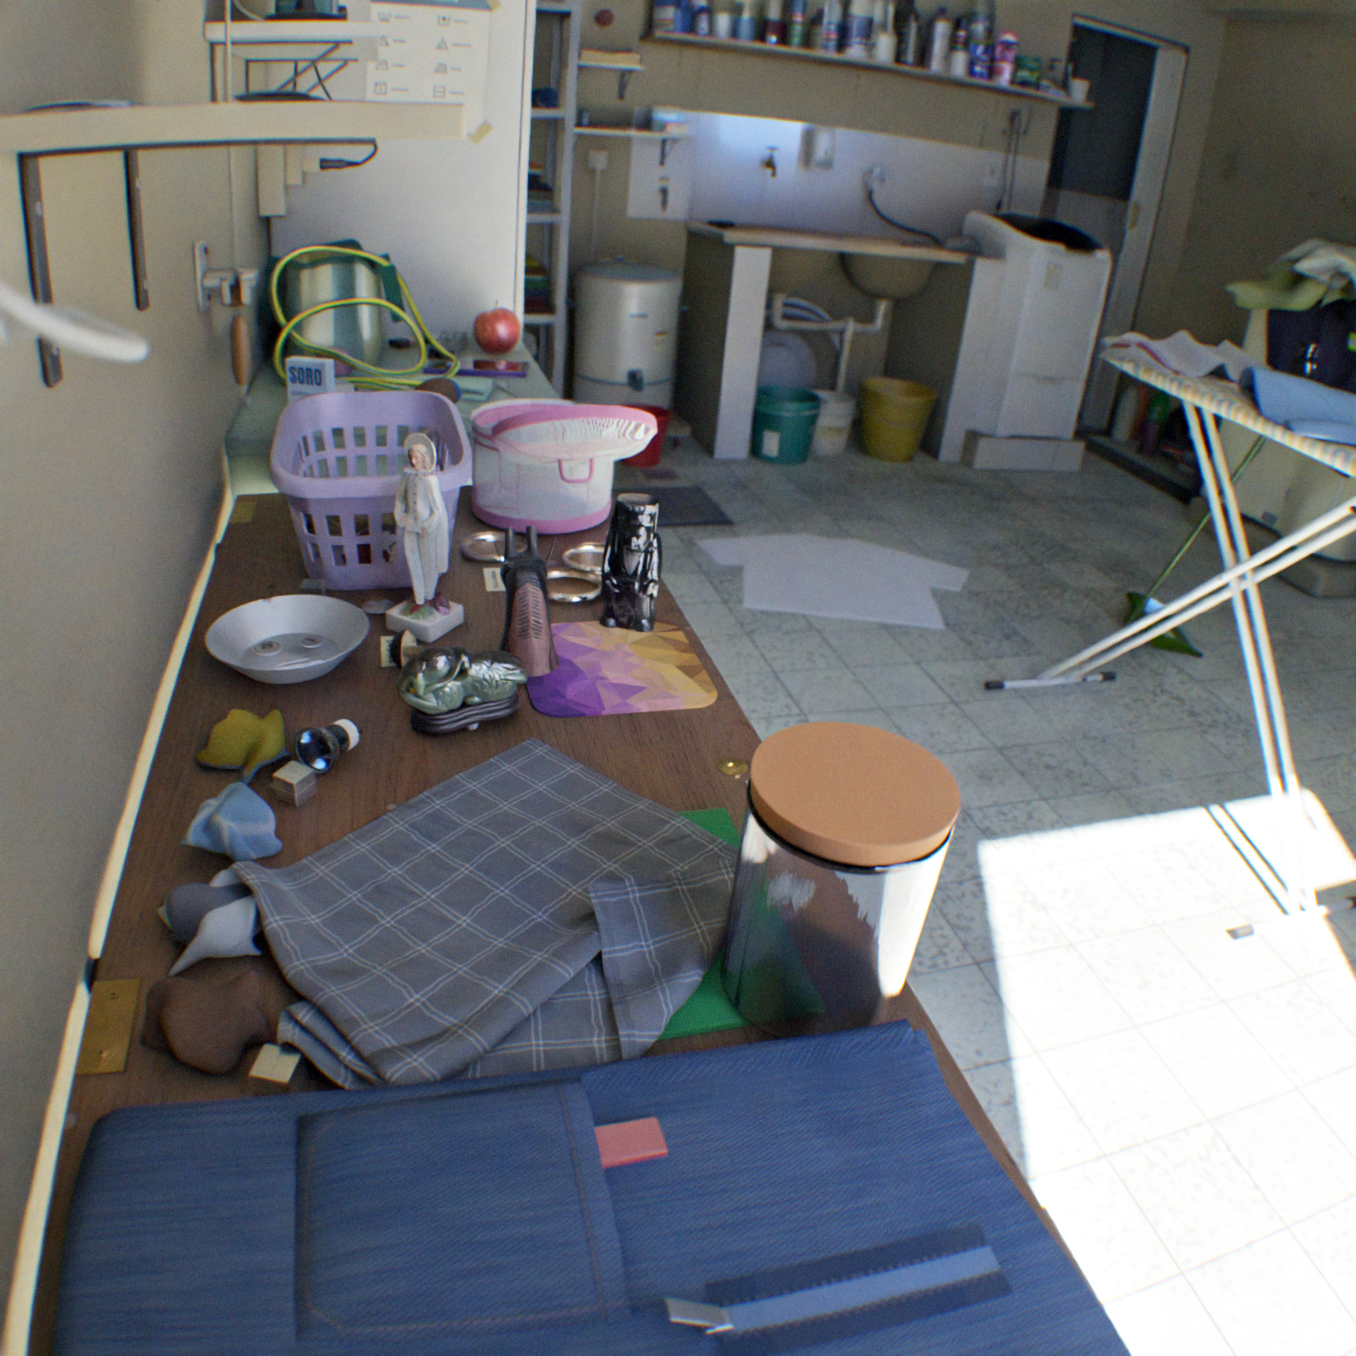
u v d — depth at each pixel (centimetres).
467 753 71.0
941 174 408.3
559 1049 48.4
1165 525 370.8
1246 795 208.6
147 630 73.4
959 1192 39.7
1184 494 413.1
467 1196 36.8
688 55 358.7
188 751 68.2
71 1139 40.8
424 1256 34.4
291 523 106.0
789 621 265.7
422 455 78.4
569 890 58.6
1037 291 371.4
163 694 77.5
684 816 66.0
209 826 57.6
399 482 84.6
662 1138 40.9
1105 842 190.6
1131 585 311.3
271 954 52.6
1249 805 205.1
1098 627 280.0
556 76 349.9
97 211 58.9
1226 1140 129.0
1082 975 158.1
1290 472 328.9
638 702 78.4
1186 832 195.0
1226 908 174.8
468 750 71.3
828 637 259.2
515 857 60.8
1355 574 317.3
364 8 141.8
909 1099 44.2
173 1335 31.2
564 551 101.7
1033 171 416.8
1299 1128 130.5
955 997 152.7
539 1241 35.5
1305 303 304.0
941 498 369.7
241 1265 34.1
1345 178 353.8
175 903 50.7
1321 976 159.1
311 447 107.5
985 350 391.0
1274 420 149.3
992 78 373.3
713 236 361.0
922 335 415.1
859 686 237.8
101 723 59.7
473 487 109.9
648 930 54.6
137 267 68.8
